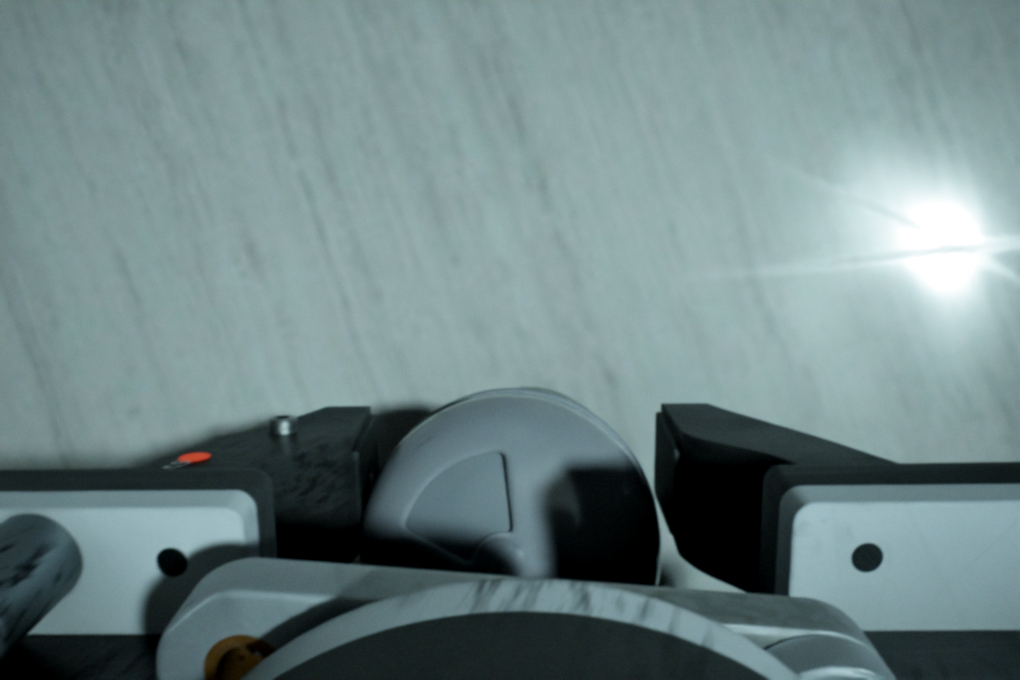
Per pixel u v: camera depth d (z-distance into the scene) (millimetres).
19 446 220
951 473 85
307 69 215
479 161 211
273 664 55
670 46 208
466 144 211
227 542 80
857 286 203
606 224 208
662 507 148
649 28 208
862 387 203
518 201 210
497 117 211
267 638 62
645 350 207
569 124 209
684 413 147
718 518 130
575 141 209
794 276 204
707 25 207
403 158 212
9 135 221
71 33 220
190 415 216
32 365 220
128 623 82
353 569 66
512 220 210
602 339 208
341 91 214
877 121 203
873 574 80
